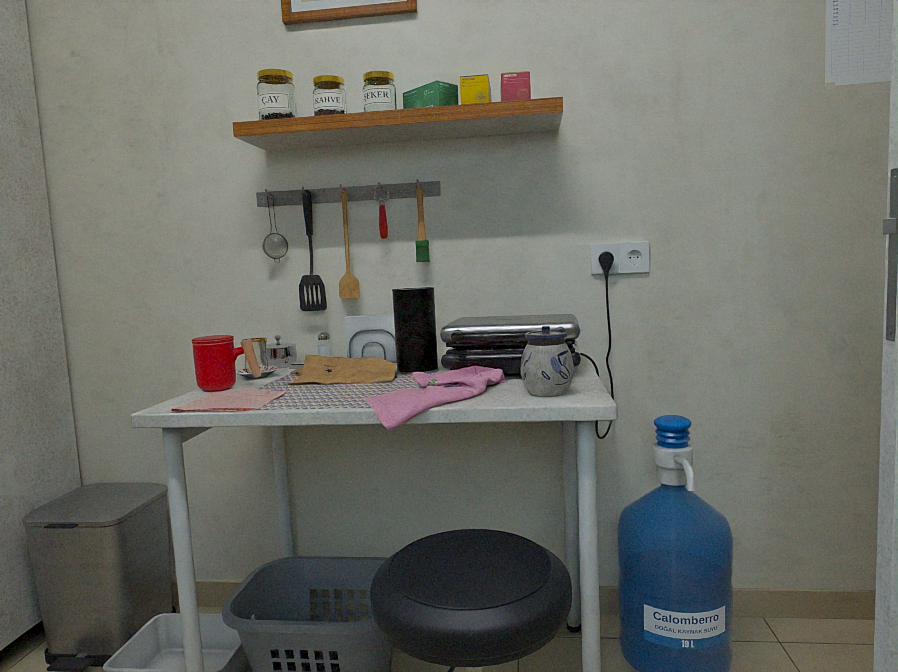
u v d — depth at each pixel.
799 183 1.569
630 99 1.592
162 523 1.762
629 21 1.571
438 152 1.662
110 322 1.827
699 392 1.656
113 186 1.778
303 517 1.828
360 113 1.474
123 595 1.602
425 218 1.687
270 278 1.756
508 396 1.165
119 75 1.739
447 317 1.711
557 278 1.665
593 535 1.124
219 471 1.842
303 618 1.640
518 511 1.751
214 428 1.828
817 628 1.637
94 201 1.790
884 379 0.896
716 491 1.681
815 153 1.557
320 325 1.755
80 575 1.586
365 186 1.689
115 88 1.744
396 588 0.976
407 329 1.428
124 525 1.595
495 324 1.363
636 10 1.566
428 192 1.672
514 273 1.676
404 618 0.923
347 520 1.813
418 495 1.780
